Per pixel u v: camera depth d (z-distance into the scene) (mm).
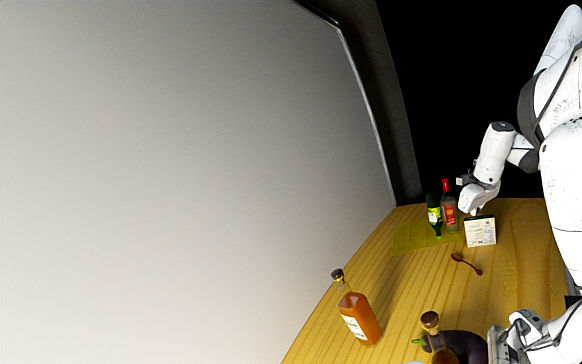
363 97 1101
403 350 815
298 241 842
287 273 808
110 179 488
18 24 477
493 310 911
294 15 830
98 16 528
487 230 1132
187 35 606
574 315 405
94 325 462
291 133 767
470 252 1153
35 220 444
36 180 450
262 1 755
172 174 538
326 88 903
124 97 519
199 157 573
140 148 517
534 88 262
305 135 815
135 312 488
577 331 399
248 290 662
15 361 430
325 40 922
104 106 502
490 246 1179
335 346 838
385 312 930
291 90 777
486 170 724
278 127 730
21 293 432
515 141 702
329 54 930
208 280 570
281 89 750
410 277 1057
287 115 758
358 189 1176
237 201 625
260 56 716
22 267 434
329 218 1000
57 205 455
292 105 775
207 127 593
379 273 1094
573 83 230
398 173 1762
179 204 539
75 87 490
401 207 1580
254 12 730
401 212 1522
